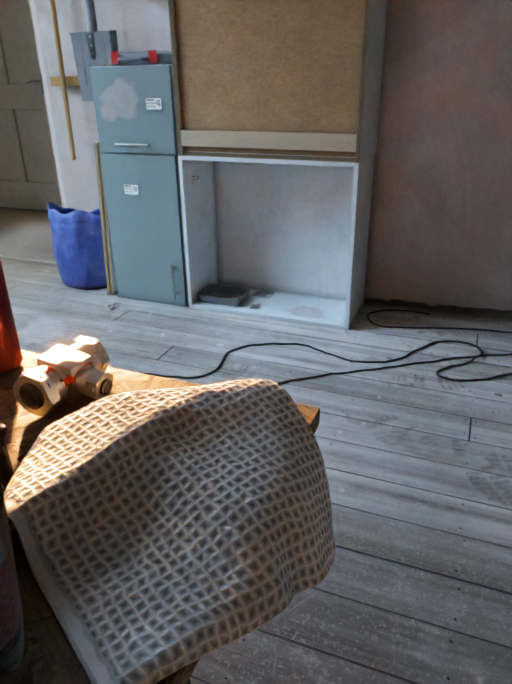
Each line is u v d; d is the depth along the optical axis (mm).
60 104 2939
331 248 2667
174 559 335
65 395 494
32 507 334
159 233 2622
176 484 369
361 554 1319
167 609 302
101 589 317
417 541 1352
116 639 287
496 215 2378
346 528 1395
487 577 1251
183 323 2565
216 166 2710
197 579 321
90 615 301
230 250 2873
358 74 2031
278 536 352
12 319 558
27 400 481
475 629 1135
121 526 355
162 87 2323
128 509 363
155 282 2749
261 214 2727
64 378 495
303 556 360
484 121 2249
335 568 1282
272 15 2058
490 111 2227
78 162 3048
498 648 1096
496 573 1261
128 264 2764
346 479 1564
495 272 2477
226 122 2294
